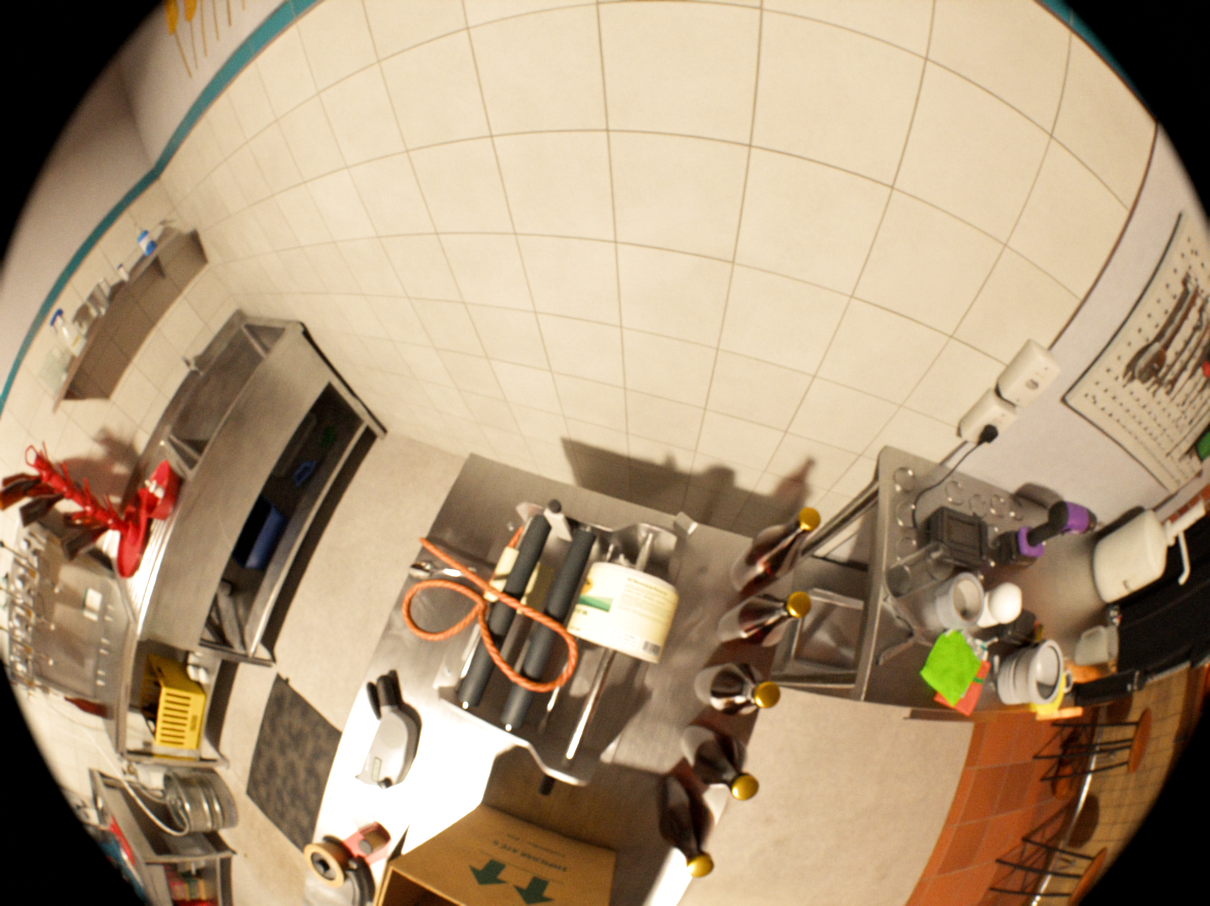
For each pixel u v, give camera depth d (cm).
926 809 85.4
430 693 59.0
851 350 61.2
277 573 137.1
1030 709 40.0
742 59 29.1
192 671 101.0
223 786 87.6
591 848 43.4
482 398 126.0
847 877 77.3
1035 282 31.2
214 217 75.0
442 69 37.2
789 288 56.6
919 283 44.4
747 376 77.6
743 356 73.4
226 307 122.6
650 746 53.8
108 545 69.6
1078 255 22.3
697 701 57.0
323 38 27.7
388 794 48.3
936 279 42.2
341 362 142.2
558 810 48.5
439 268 78.9
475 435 155.3
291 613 147.0
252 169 56.5
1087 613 45.0
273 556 141.3
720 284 61.4
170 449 95.9
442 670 60.4
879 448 78.5
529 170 52.7
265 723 116.4
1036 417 48.1
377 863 39.4
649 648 43.6
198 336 111.5
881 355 58.8
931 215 35.0
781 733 117.3
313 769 108.5
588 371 95.2
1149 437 25.0
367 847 37.9
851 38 20.7
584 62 34.7
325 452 167.8
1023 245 28.7
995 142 20.7
